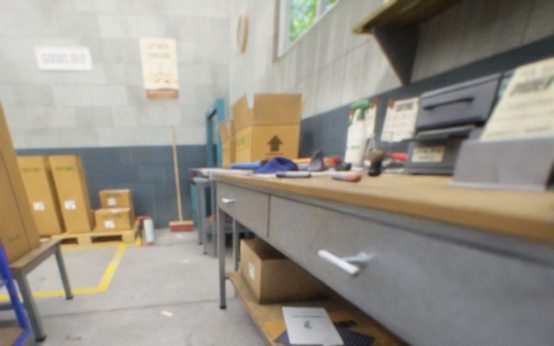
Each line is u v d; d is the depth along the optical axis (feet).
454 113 2.180
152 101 12.571
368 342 3.621
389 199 1.180
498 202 0.921
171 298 6.993
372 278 1.415
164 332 5.569
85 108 12.289
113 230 12.098
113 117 12.578
